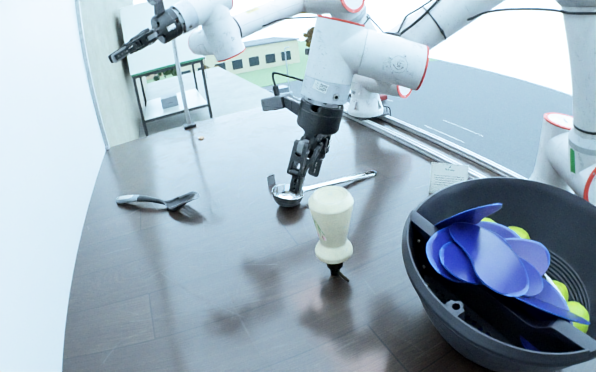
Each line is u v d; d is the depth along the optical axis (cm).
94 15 228.2
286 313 54.3
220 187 97.4
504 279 32.7
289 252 69.0
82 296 58.0
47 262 52.8
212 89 668.8
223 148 125.0
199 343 48.9
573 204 46.0
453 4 50.8
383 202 82.2
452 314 29.7
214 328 51.9
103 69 251.3
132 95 460.4
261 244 72.2
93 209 92.0
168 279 63.4
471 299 38.9
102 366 42.7
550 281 40.8
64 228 68.3
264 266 65.7
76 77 107.4
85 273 64.9
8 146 46.3
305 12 100.7
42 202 58.6
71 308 54.5
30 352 33.1
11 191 44.7
